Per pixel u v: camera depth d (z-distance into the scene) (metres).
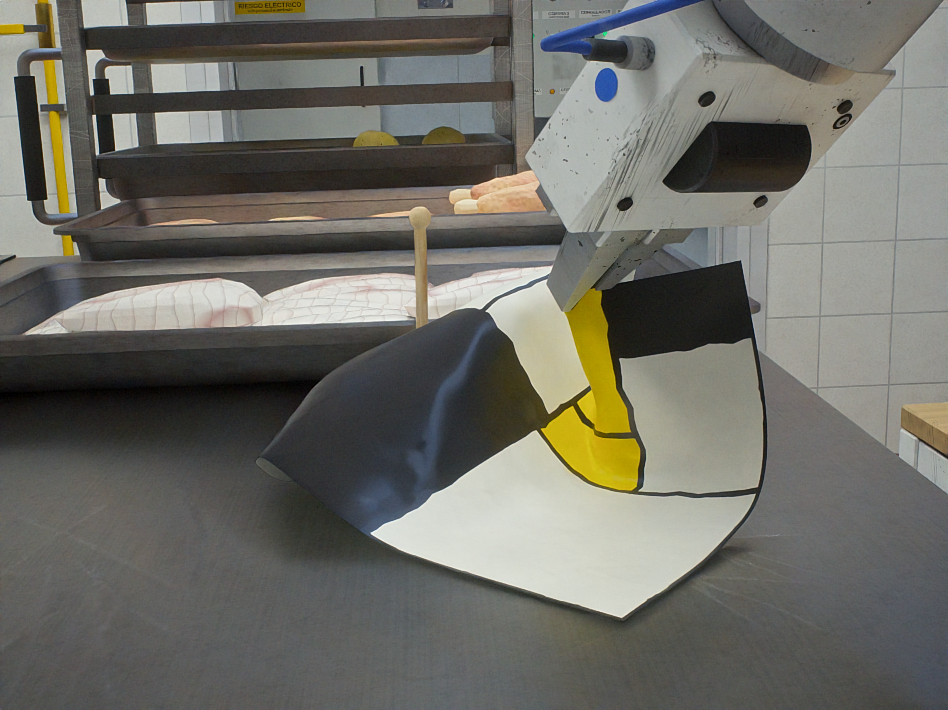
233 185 1.497
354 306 0.834
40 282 0.953
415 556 0.439
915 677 0.345
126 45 1.432
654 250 0.498
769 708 0.331
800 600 0.399
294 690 0.349
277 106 1.457
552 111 4.509
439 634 0.382
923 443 0.756
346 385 0.525
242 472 0.553
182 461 0.572
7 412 0.673
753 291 3.154
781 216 3.120
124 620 0.400
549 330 0.555
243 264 0.988
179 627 0.393
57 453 0.591
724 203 0.468
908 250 3.156
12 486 0.543
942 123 3.085
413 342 0.543
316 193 1.324
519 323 0.545
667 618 0.389
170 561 0.449
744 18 0.392
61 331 0.789
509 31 1.448
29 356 0.698
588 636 0.378
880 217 3.133
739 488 0.473
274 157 1.470
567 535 0.459
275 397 0.688
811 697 0.336
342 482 0.477
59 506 0.514
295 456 0.490
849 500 0.491
